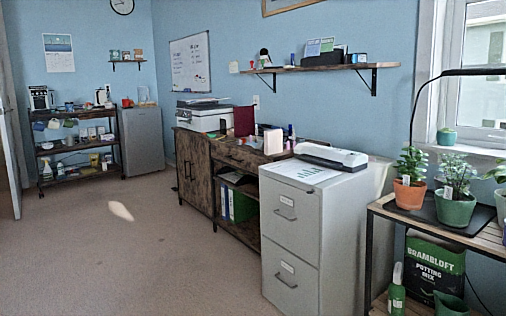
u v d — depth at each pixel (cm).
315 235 119.3
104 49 362.9
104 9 358.1
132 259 191.5
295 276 132.1
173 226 232.4
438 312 108.9
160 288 163.9
